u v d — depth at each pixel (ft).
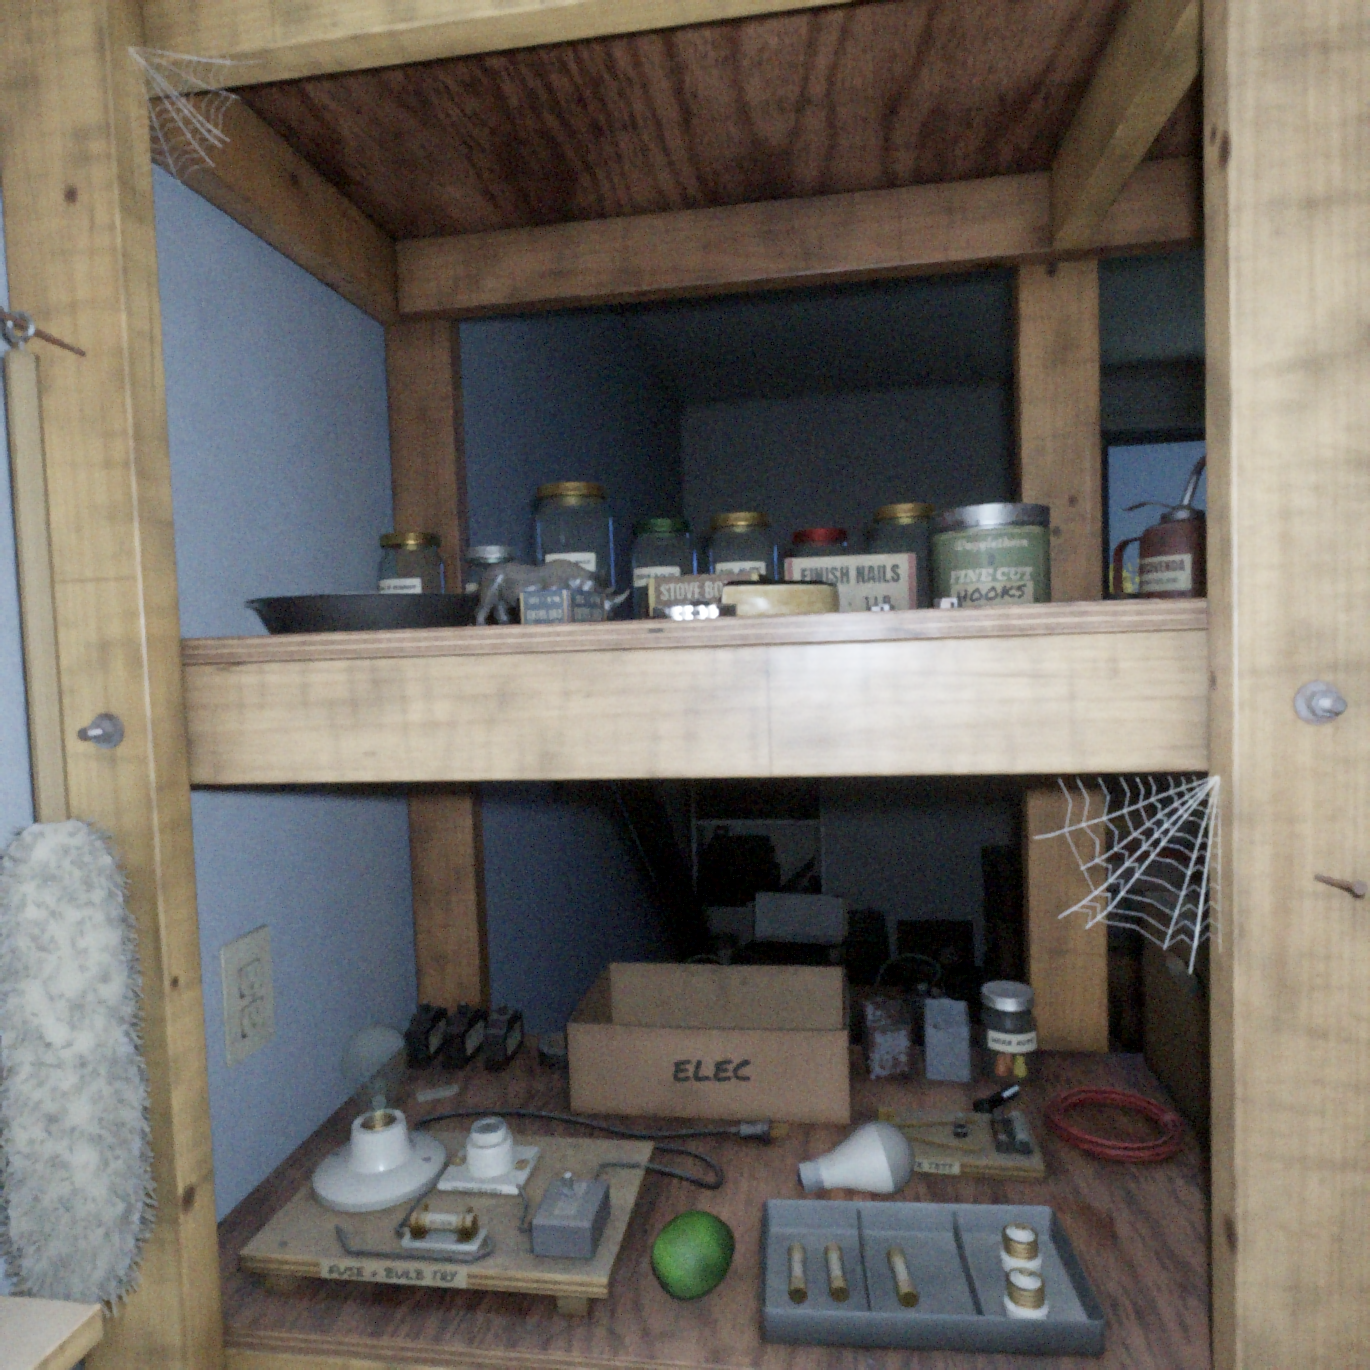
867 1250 2.464
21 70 2.041
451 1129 3.173
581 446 7.268
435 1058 3.736
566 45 2.559
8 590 2.134
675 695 2.023
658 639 2.022
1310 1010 1.746
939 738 1.943
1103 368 11.466
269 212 2.874
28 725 2.178
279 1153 3.106
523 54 2.591
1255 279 1.693
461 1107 3.325
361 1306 2.323
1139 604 1.870
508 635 2.072
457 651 2.092
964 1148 2.839
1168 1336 2.132
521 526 5.771
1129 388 11.610
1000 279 8.483
